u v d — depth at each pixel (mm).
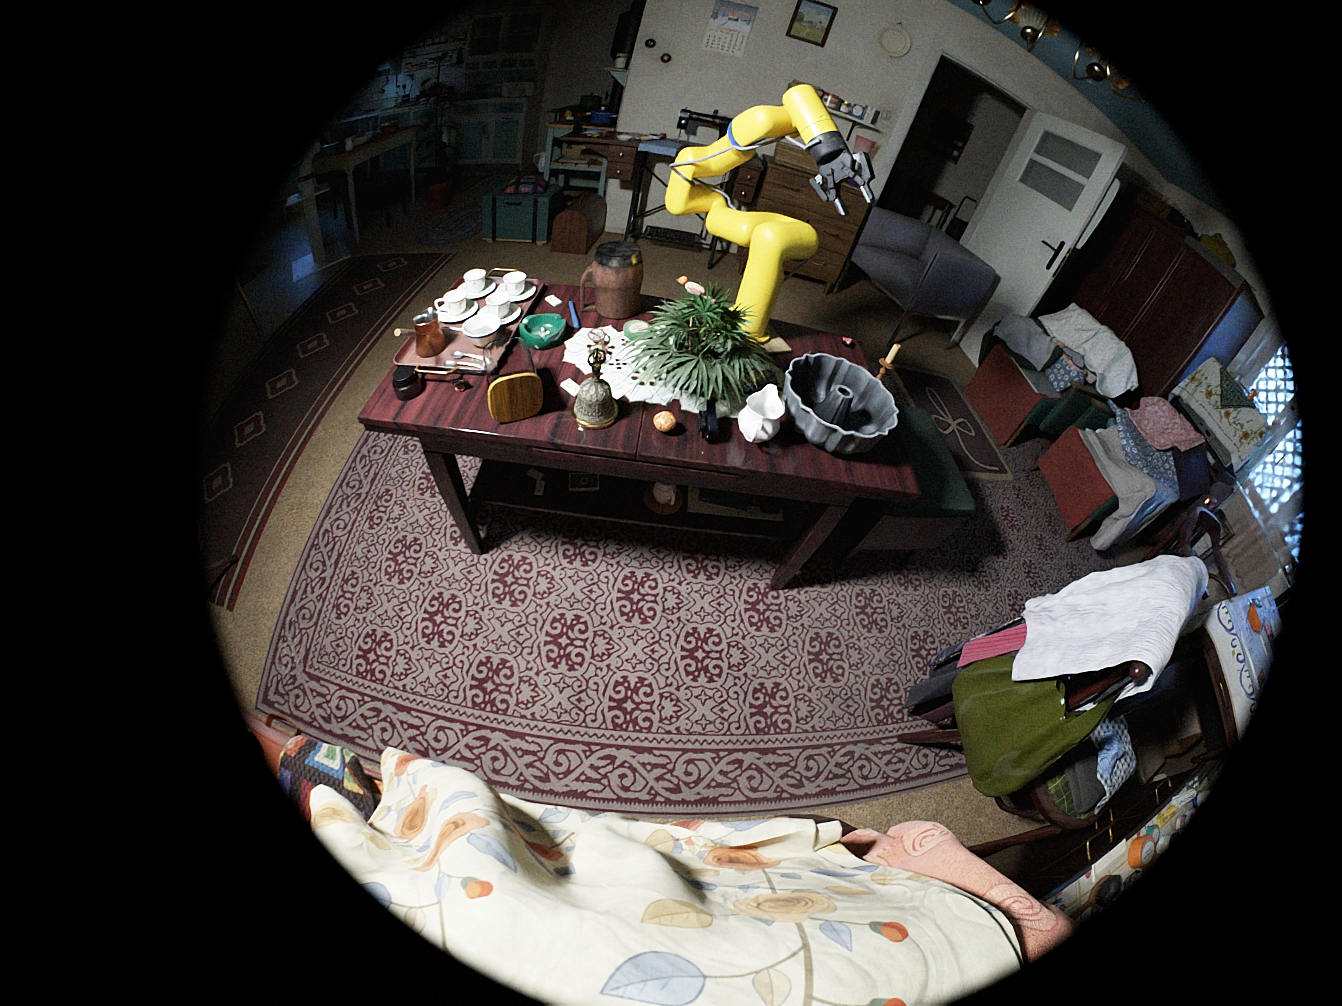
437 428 691
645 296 1136
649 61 1828
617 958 116
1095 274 2590
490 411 701
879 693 1218
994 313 2700
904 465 970
